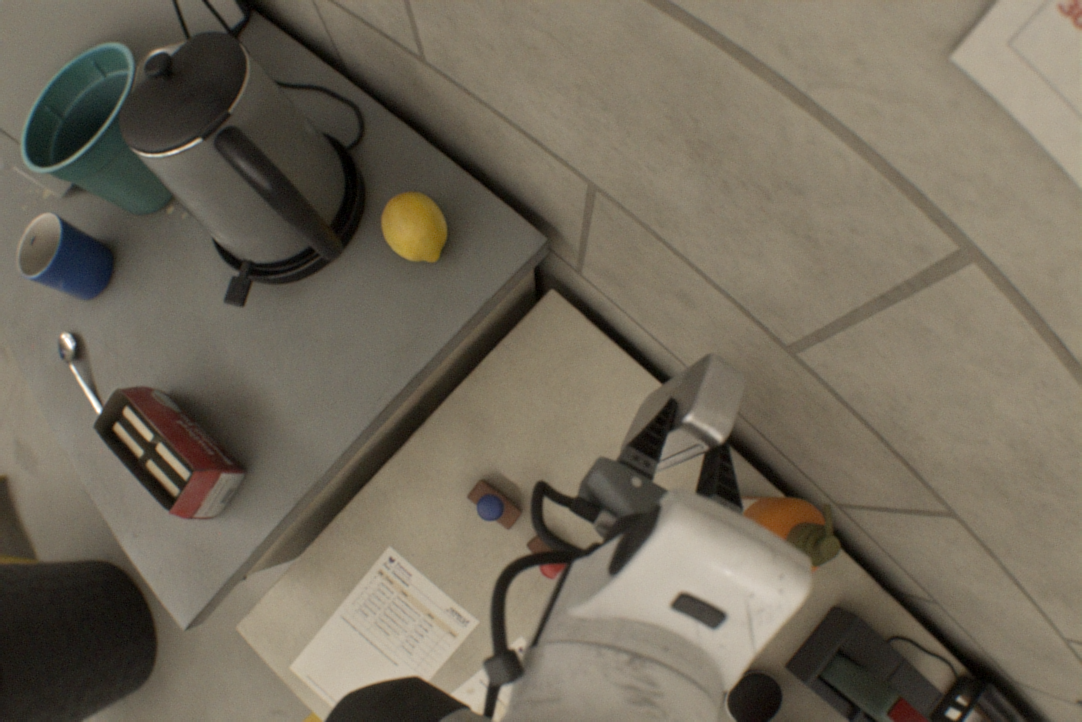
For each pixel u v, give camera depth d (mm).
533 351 655
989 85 131
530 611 590
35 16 373
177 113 328
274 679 1251
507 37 331
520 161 486
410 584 598
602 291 609
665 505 185
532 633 211
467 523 613
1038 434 224
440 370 655
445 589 597
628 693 165
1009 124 137
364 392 507
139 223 556
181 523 481
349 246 540
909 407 313
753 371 467
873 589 580
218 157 357
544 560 233
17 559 1233
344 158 544
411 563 604
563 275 670
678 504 178
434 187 552
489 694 218
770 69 206
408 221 480
